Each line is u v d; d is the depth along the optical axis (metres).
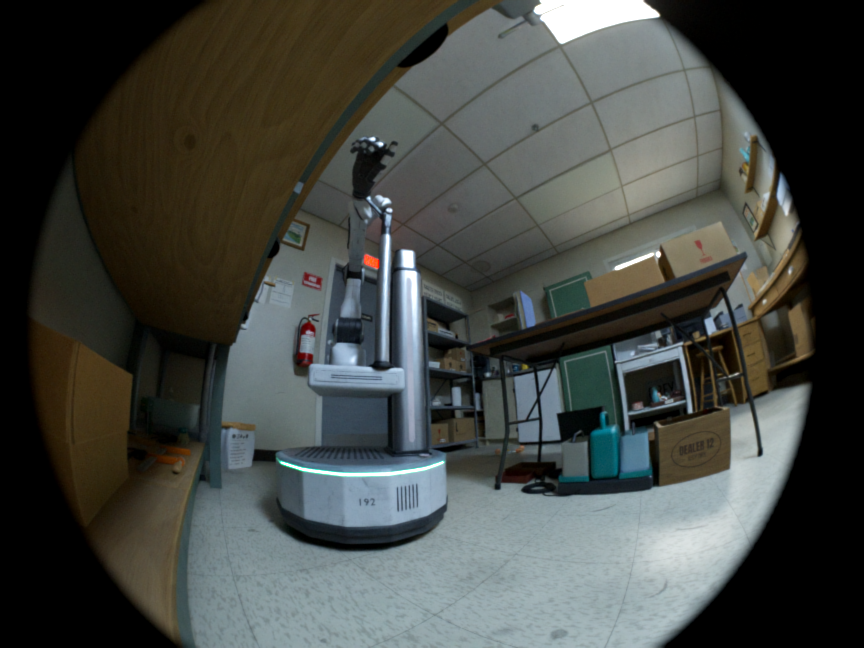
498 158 2.040
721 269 0.524
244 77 0.147
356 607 0.292
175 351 1.362
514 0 0.149
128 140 0.127
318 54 0.149
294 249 2.404
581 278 2.683
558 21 0.677
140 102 0.089
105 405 0.156
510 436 2.865
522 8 0.162
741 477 0.259
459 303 3.607
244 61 0.127
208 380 1.036
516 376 2.992
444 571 0.438
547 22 0.716
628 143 1.547
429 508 0.650
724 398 1.407
